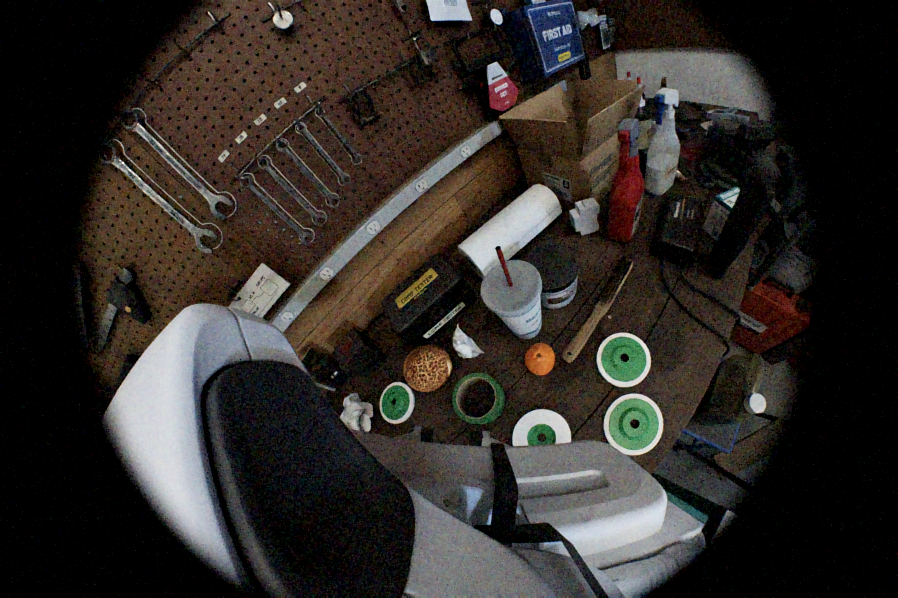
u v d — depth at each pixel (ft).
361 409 1.594
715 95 1.527
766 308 1.479
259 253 1.331
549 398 1.136
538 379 1.234
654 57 1.852
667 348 0.931
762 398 0.678
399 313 1.646
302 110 1.079
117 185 0.545
